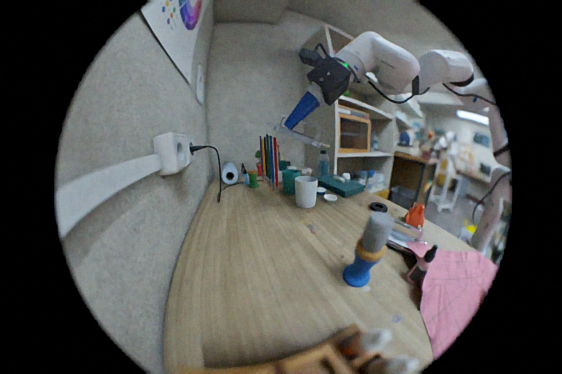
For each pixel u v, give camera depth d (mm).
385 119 884
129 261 72
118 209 76
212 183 658
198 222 319
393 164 1259
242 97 700
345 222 305
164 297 105
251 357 62
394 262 165
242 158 838
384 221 118
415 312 65
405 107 1196
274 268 197
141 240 110
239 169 855
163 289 114
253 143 832
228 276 176
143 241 114
